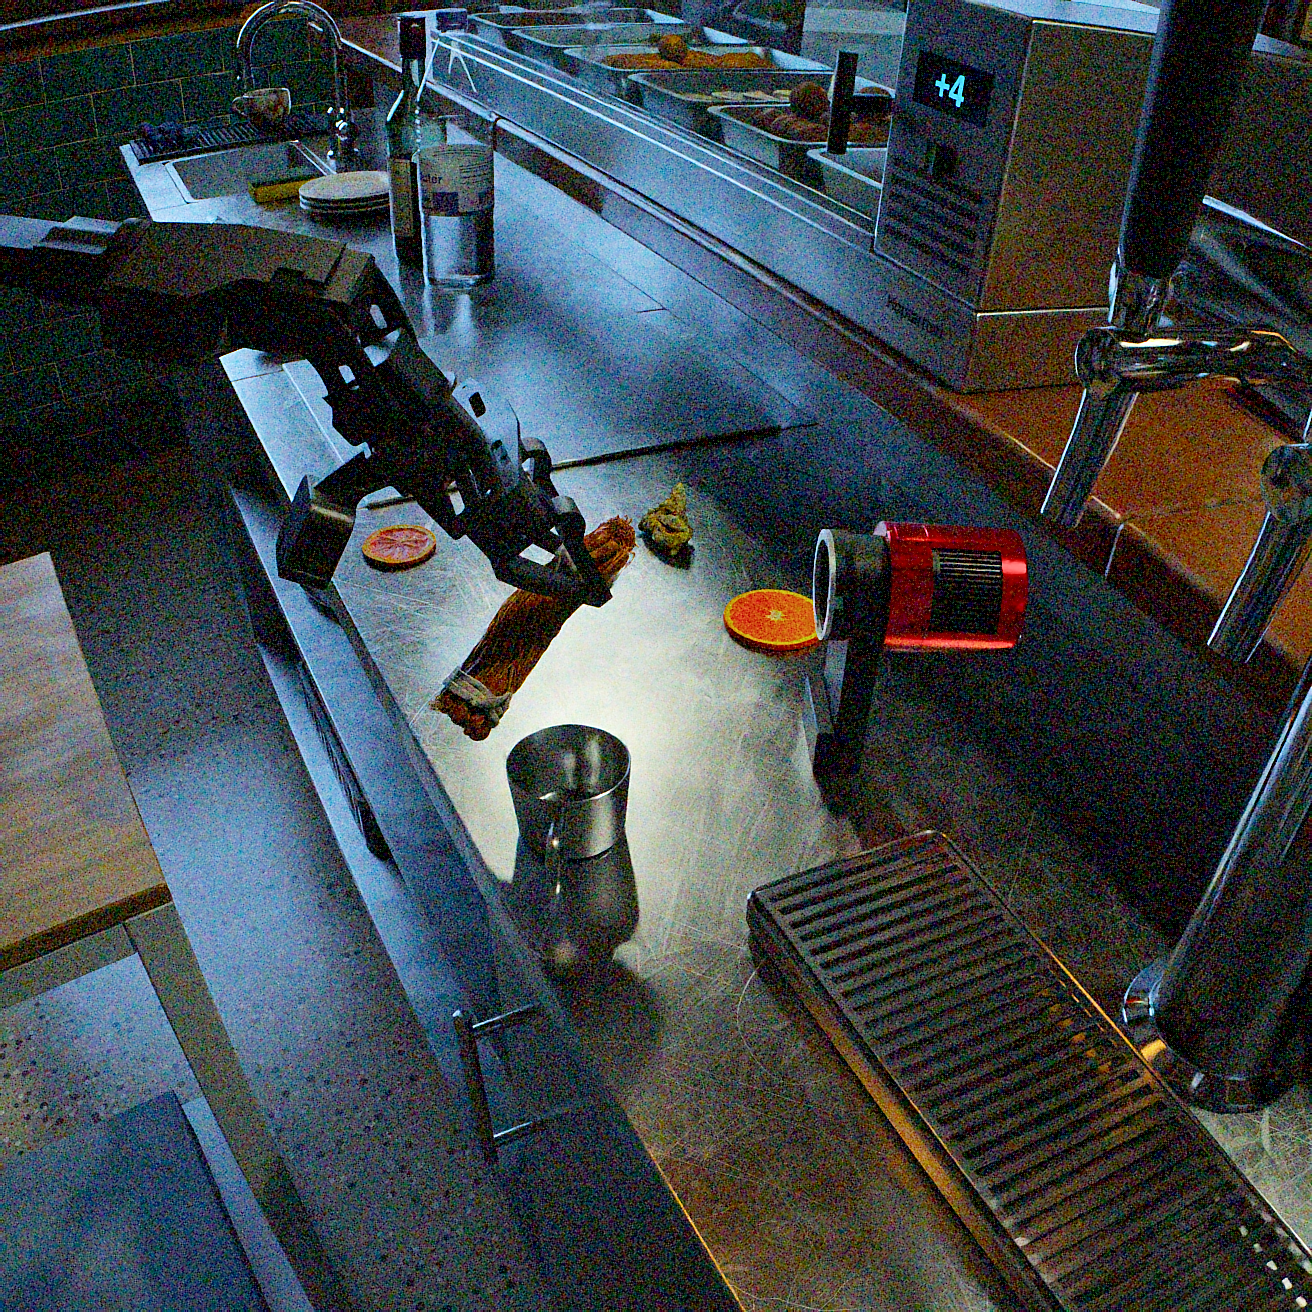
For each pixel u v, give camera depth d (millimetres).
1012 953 667
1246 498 739
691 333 1246
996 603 692
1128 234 368
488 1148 872
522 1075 865
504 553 558
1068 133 655
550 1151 874
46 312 2324
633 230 1049
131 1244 1187
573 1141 782
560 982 647
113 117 2096
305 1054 1666
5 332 2300
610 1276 844
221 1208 1248
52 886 665
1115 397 411
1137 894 745
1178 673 849
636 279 1325
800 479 1039
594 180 1079
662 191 997
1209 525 698
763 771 775
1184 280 457
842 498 1024
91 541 2455
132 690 2130
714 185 923
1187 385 421
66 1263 1160
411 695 786
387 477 561
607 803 677
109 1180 1229
